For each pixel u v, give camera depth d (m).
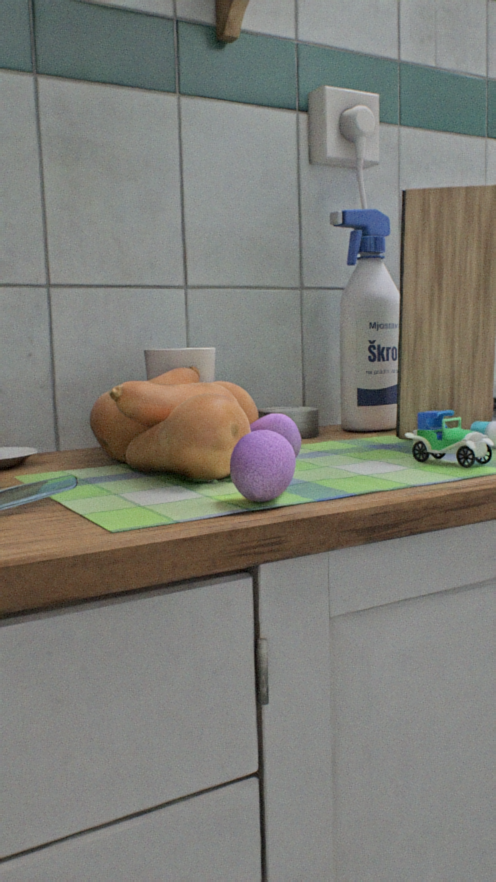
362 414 0.875
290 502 0.505
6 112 0.750
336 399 0.976
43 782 0.442
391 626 0.567
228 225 0.879
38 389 0.791
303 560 0.517
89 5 0.780
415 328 0.773
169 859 0.488
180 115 0.839
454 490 0.540
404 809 0.587
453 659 0.598
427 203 0.755
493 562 0.607
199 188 0.857
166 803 0.491
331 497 0.518
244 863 0.517
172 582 0.483
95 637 0.450
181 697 0.481
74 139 0.785
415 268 0.766
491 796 0.634
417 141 1.000
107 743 0.460
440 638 0.589
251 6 0.867
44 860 0.447
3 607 0.392
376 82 0.960
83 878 0.460
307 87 0.912
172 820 0.487
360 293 0.861
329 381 0.968
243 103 0.876
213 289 0.878
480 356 0.760
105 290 0.816
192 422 0.567
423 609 0.582
